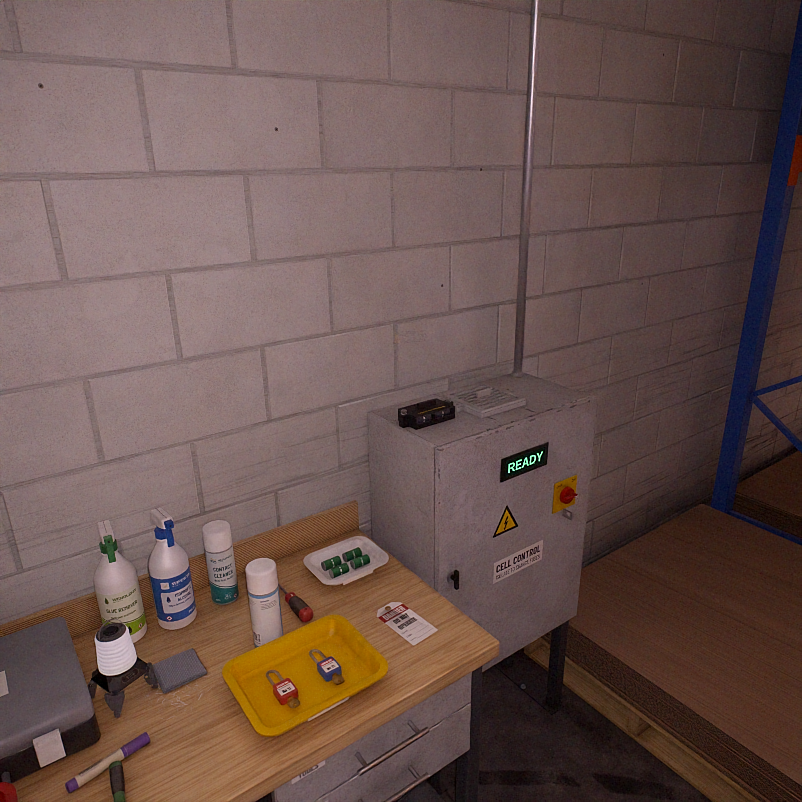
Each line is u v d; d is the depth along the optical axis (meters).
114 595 1.346
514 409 1.752
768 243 2.682
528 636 1.972
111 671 1.213
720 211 2.614
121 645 1.210
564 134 1.971
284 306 1.574
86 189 1.251
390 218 1.683
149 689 1.280
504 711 2.263
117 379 1.386
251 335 1.544
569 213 2.083
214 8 1.295
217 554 1.474
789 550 2.706
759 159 2.678
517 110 1.836
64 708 1.119
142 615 1.414
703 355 2.871
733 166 2.578
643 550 2.723
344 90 1.508
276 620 1.363
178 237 1.379
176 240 1.378
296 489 1.749
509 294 2.024
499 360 2.083
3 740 1.059
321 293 1.625
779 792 1.752
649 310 2.511
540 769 2.044
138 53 1.239
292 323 1.600
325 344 1.675
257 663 1.316
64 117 1.197
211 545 1.465
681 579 2.530
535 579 1.906
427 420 1.653
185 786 1.077
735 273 2.824
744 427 2.980
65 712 1.111
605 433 2.572
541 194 1.984
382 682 1.288
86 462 1.397
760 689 1.997
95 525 1.448
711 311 2.802
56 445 1.351
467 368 2.007
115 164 1.269
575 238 2.135
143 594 1.494
